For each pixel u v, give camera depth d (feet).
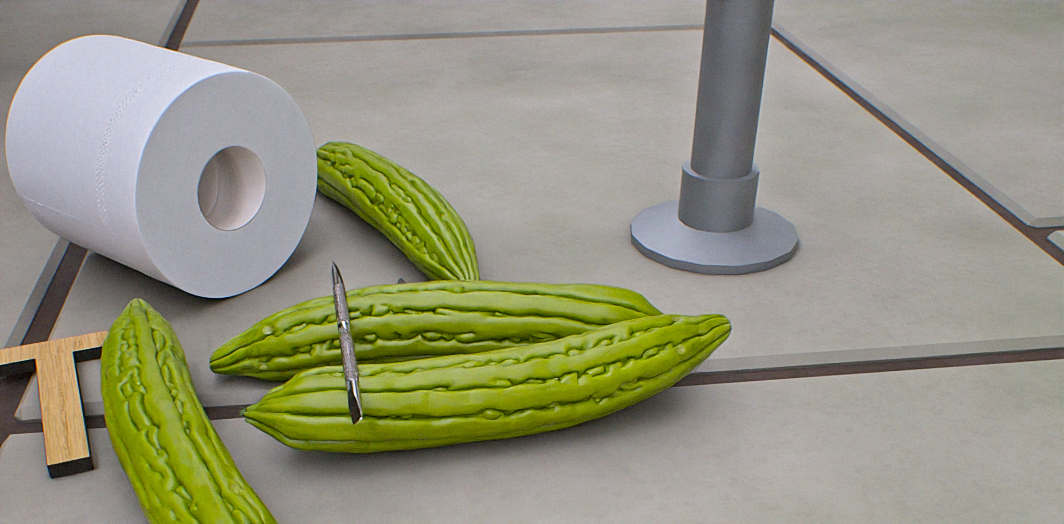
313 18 3.213
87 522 1.264
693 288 1.758
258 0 3.399
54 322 1.699
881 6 3.343
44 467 1.354
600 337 1.377
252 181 1.712
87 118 1.565
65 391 1.460
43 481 1.330
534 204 2.045
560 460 1.367
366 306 1.457
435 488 1.319
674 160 2.238
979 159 2.250
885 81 2.700
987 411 1.461
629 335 1.379
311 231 1.942
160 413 1.237
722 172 1.791
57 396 1.449
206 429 1.247
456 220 1.742
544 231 1.943
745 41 1.669
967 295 1.739
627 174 2.172
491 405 1.324
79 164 1.573
